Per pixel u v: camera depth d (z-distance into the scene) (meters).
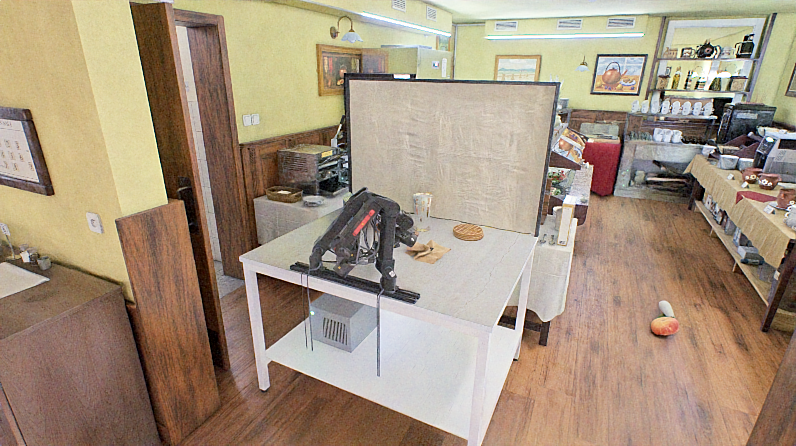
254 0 3.174
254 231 3.546
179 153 2.087
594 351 2.790
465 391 2.106
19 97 1.690
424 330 2.595
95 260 1.844
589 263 4.080
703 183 4.915
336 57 4.221
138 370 1.880
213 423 2.179
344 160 3.968
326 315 2.371
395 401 2.035
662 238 4.729
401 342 2.477
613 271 3.923
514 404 2.335
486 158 2.412
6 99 1.739
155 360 1.858
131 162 1.636
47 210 1.889
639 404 2.349
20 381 1.468
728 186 4.084
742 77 5.803
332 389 2.423
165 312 1.864
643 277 3.816
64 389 1.606
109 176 1.592
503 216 2.471
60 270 1.861
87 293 1.677
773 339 2.947
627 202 6.032
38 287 1.717
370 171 2.801
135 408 1.898
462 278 1.905
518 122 2.269
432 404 2.021
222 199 3.439
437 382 2.164
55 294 1.665
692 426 2.208
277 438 2.097
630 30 5.973
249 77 3.255
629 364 2.671
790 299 2.986
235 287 3.531
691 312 3.266
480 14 6.100
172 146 2.096
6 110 1.709
